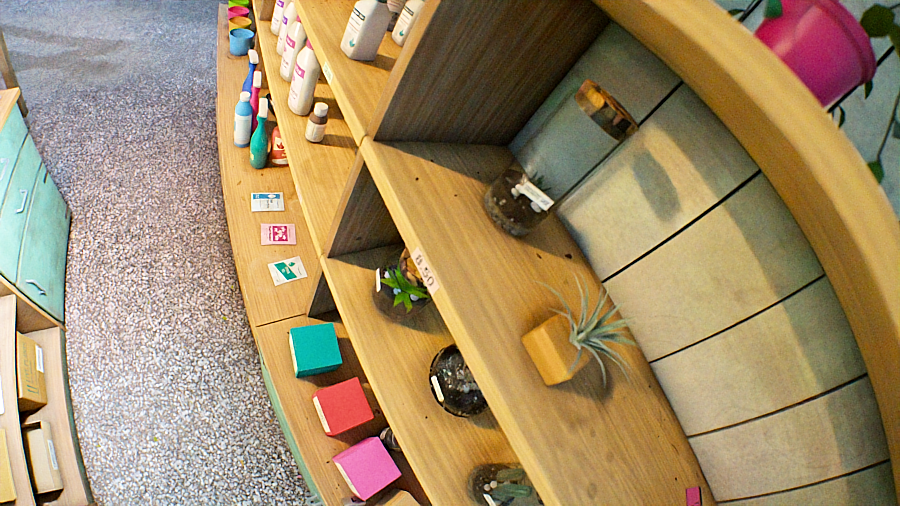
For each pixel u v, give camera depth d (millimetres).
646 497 264
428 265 319
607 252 445
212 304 1447
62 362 811
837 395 191
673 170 350
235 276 1595
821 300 218
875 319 79
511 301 342
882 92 126
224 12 1472
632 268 415
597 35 378
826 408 200
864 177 65
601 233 449
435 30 280
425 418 507
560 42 366
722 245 312
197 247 1555
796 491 209
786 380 250
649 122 362
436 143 447
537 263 402
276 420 1306
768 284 269
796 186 132
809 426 215
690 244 346
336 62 456
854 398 171
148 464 876
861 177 66
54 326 839
